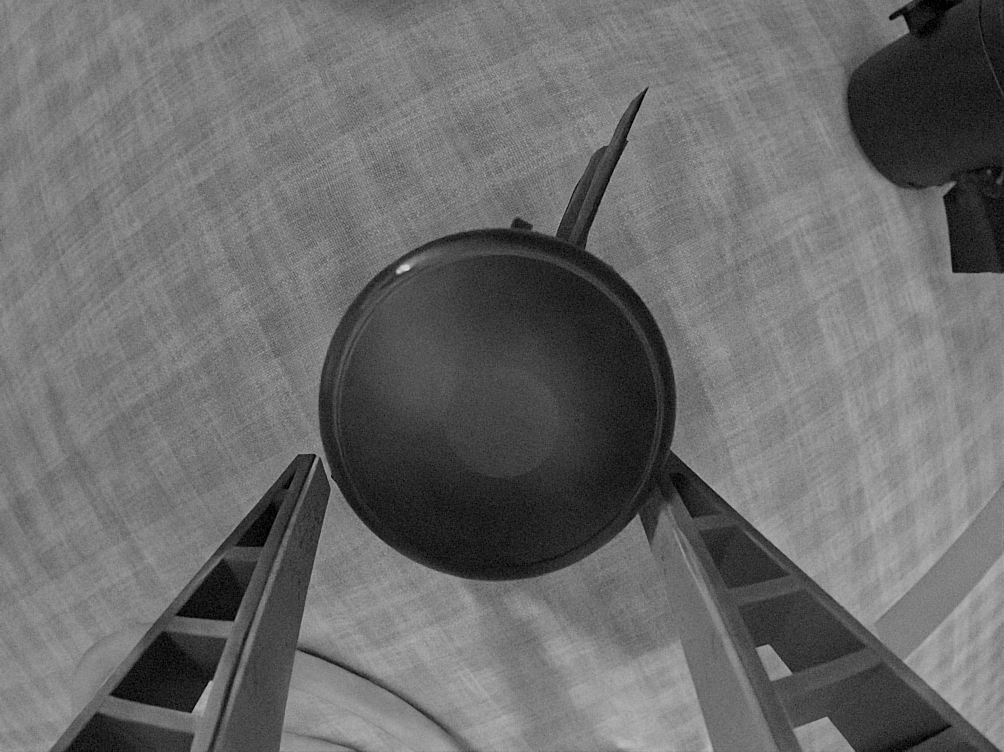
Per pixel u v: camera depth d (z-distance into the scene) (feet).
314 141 0.443
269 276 0.458
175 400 0.467
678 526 0.245
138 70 0.412
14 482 0.462
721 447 0.513
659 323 0.490
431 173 0.456
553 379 0.219
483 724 0.543
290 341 0.468
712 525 0.241
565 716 0.549
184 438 0.473
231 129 0.434
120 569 0.487
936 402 0.531
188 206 0.441
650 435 0.232
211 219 0.446
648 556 0.524
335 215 0.455
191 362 0.463
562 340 0.218
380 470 0.223
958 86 0.292
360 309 0.217
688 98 0.461
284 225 0.453
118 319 0.450
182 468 0.477
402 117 0.447
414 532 0.230
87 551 0.481
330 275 0.463
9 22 0.372
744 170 0.475
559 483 0.226
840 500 0.536
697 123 0.465
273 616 0.212
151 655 0.174
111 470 0.471
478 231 0.220
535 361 0.217
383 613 0.513
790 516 0.532
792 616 0.204
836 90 0.467
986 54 0.247
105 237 0.436
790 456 0.521
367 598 0.509
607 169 0.266
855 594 0.560
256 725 0.170
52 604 0.487
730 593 0.200
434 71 0.442
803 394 0.512
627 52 0.450
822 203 0.485
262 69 0.427
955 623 0.599
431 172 0.456
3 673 0.497
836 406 0.518
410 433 0.219
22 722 0.512
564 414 0.221
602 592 0.526
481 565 0.238
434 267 0.218
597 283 0.224
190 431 0.472
